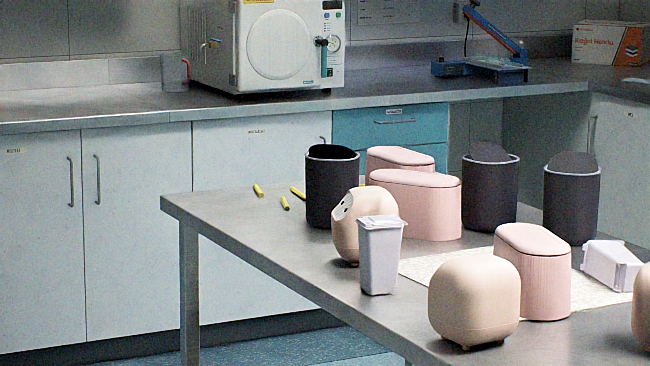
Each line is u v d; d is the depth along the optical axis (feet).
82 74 17.666
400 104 17.366
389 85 18.037
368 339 17.425
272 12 16.562
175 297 16.579
